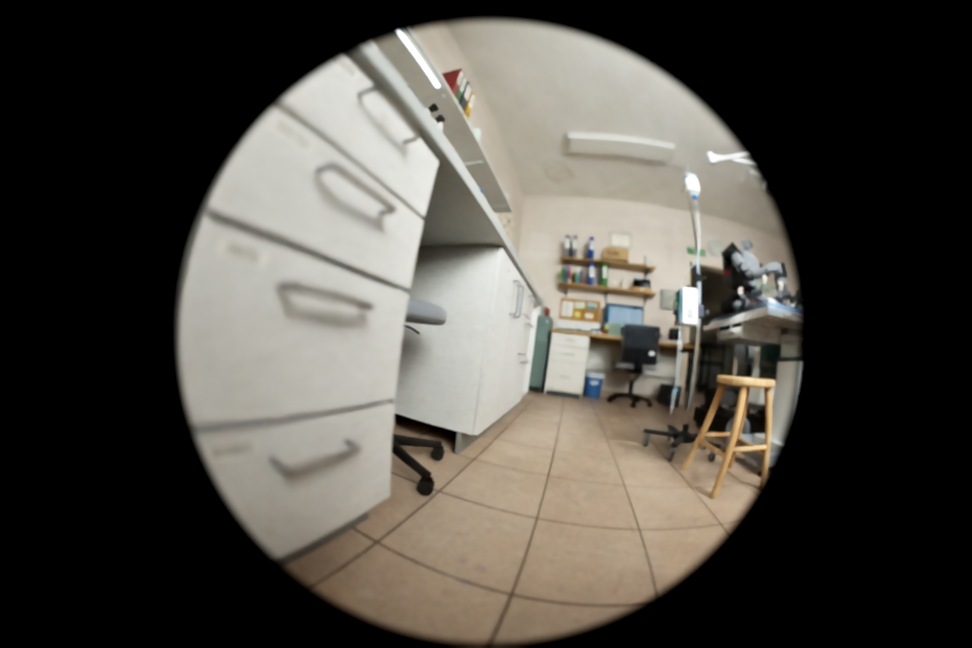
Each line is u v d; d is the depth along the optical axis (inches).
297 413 10.79
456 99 43.99
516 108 82.18
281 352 9.88
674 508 23.06
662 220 125.80
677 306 48.56
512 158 117.38
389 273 17.04
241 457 7.28
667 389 104.25
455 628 8.86
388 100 11.00
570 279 140.53
